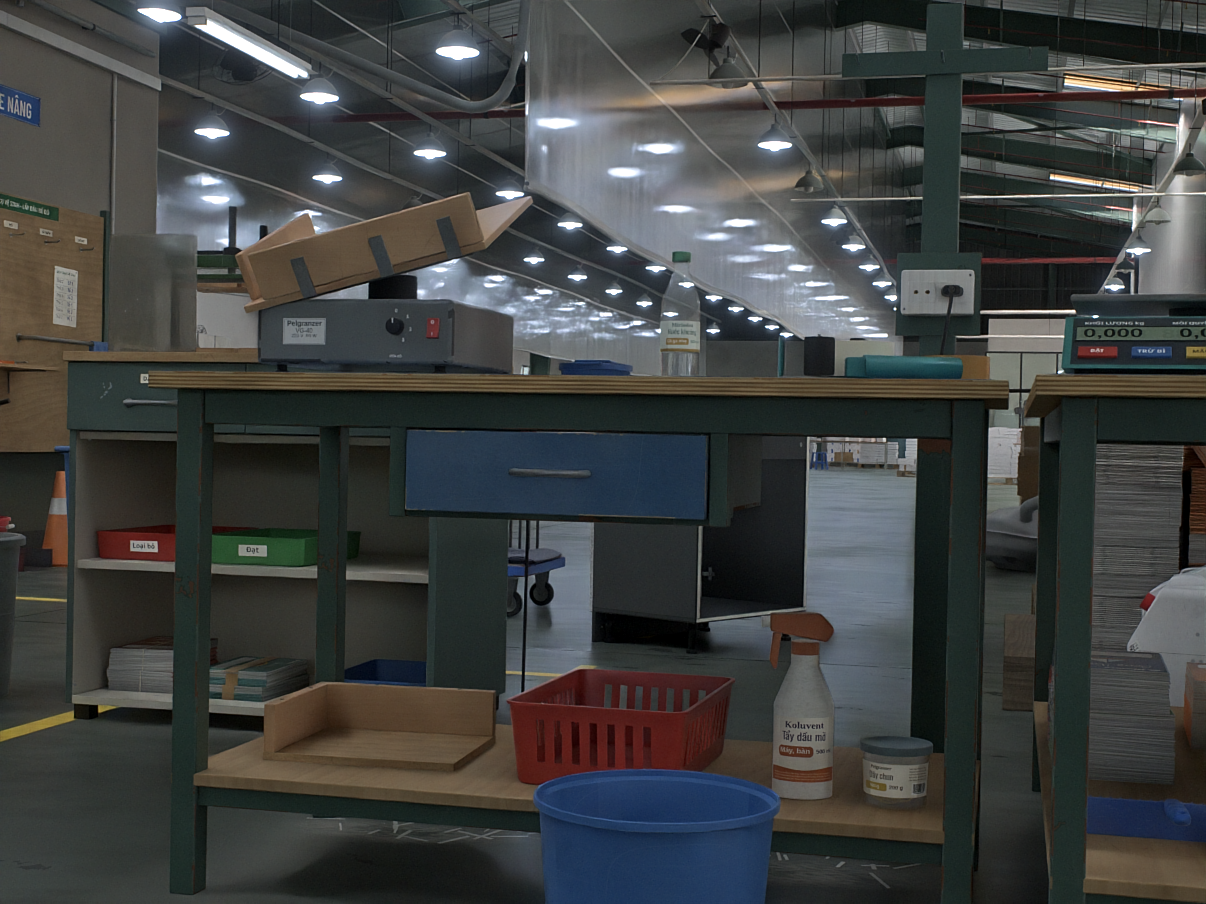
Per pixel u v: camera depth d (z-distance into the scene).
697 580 5.071
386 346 2.448
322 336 2.473
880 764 2.203
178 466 2.346
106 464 3.852
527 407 2.227
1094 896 1.879
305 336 2.479
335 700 2.662
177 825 2.351
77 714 3.753
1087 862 1.944
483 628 3.846
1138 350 1.881
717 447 2.155
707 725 2.417
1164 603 3.465
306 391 2.306
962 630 2.081
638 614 5.231
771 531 5.599
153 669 3.796
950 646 2.084
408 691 2.638
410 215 2.404
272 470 4.154
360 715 2.654
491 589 3.898
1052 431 2.557
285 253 2.454
